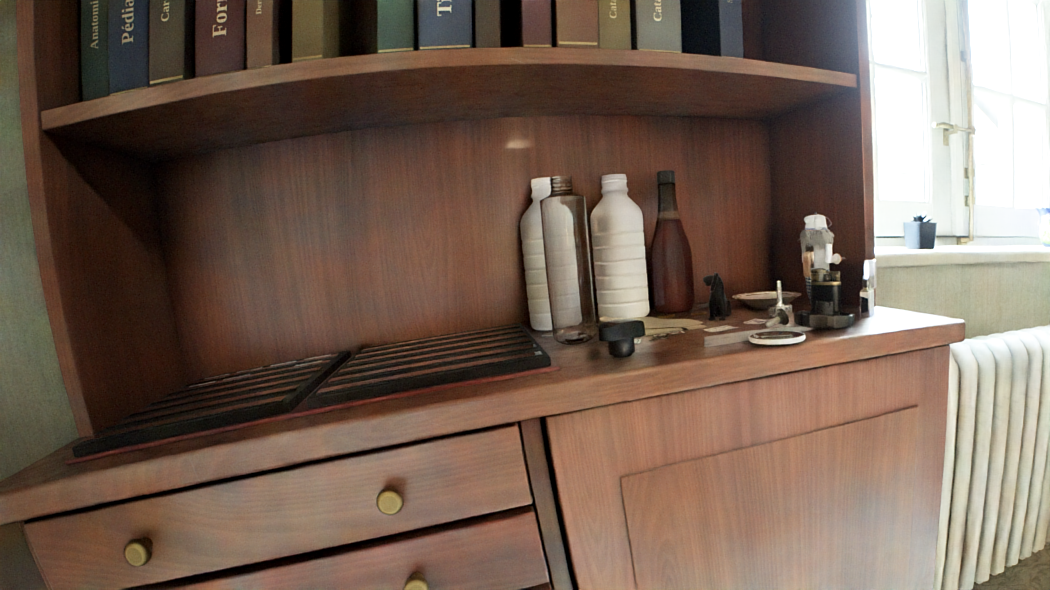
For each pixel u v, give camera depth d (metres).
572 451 0.486
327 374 0.515
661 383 0.497
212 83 0.362
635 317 0.729
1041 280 1.453
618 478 0.514
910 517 0.719
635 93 0.685
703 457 0.550
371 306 0.695
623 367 0.491
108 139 0.361
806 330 0.624
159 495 0.312
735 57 0.674
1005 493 1.286
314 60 0.409
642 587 0.548
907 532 0.723
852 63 0.709
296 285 0.634
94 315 0.375
